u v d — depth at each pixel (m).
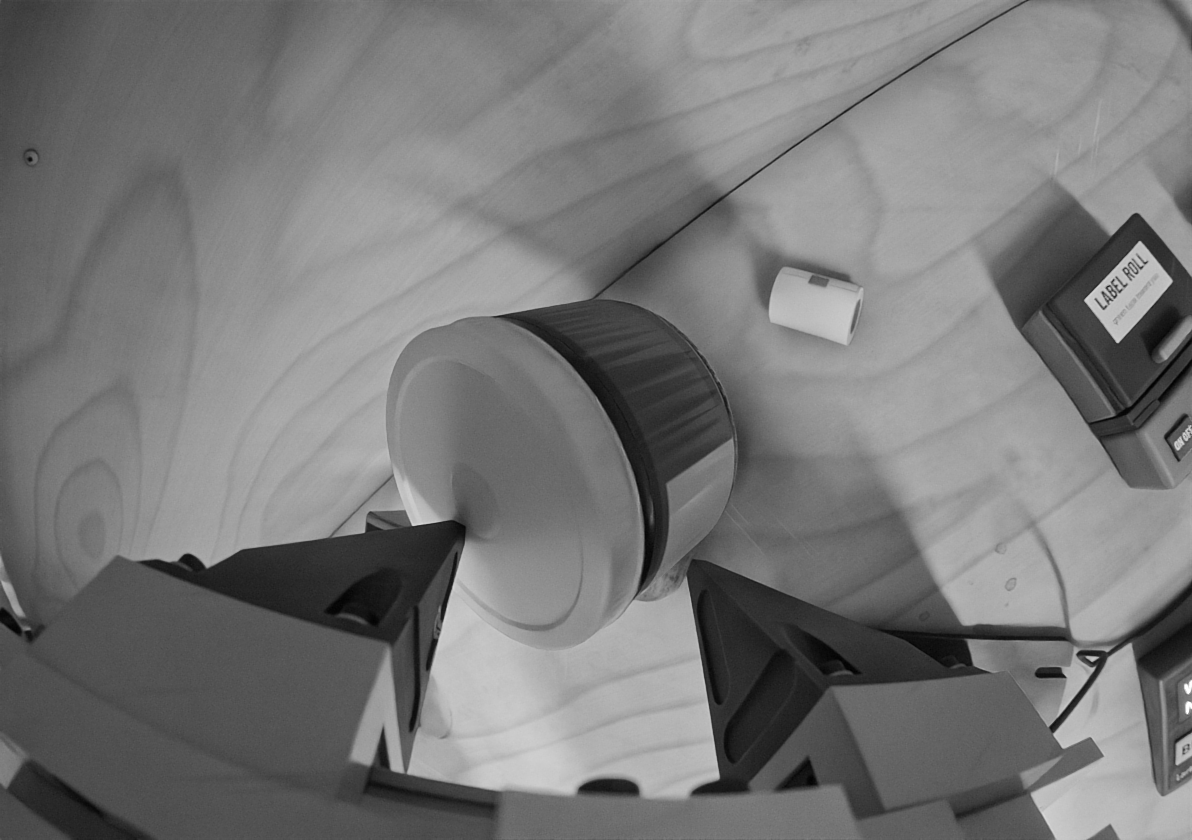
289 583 0.059
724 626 0.095
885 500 0.289
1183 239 0.167
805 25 0.224
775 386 0.334
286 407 0.349
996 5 0.218
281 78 0.149
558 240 0.335
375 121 0.194
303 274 0.254
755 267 0.346
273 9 0.120
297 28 0.133
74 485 0.265
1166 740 0.134
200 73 0.125
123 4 0.078
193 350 0.250
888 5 0.216
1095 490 0.212
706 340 0.363
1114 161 0.194
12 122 0.077
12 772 0.133
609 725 0.378
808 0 0.206
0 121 0.072
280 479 0.433
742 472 0.342
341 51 0.153
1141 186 0.183
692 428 0.101
